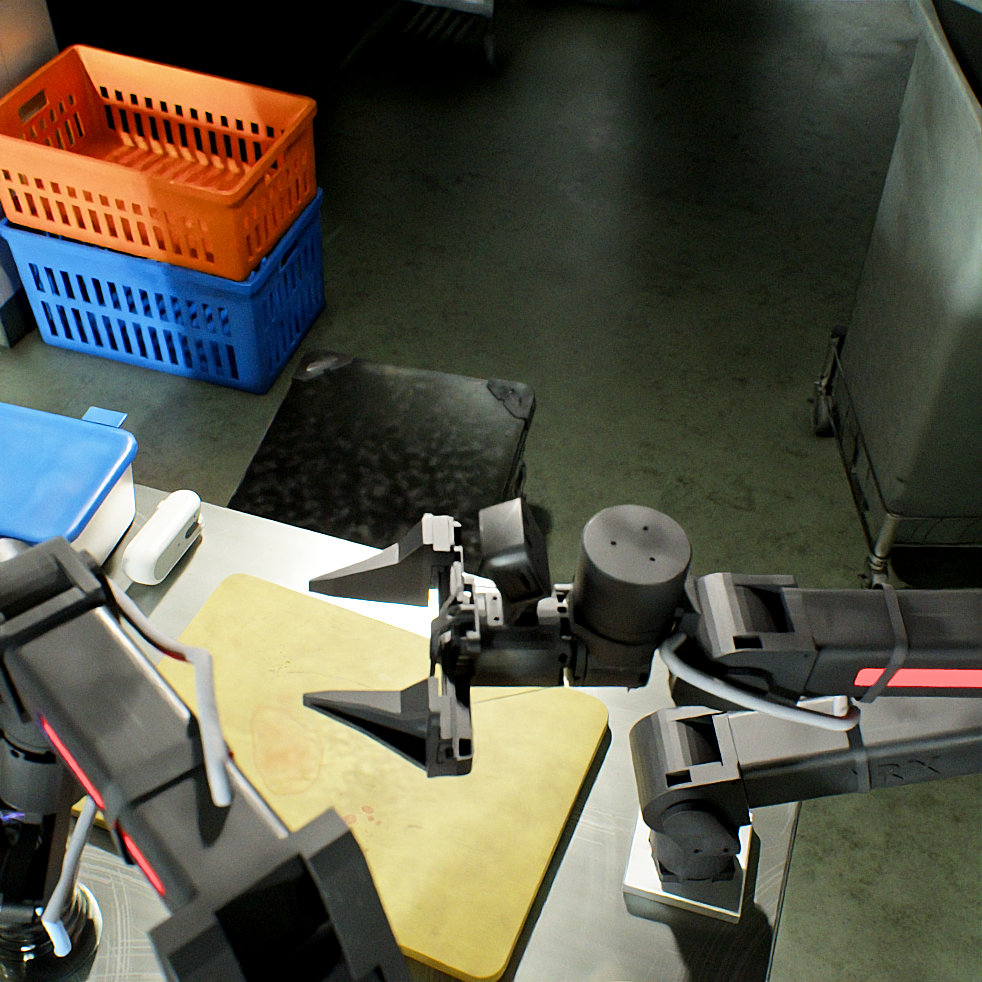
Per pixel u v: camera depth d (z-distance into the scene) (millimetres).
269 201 2504
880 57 3707
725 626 772
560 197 3232
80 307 2695
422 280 2993
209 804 560
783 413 2690
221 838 547
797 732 872
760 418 2679
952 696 808
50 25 2684
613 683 779
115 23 3791
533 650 761
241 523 1218
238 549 1195
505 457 2090
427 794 1004
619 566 720
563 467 2574
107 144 2810
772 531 2461
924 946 1909
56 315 2736
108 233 2534
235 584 1148
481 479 2055
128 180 2404
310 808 995
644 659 762
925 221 2014
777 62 3692
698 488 2537
